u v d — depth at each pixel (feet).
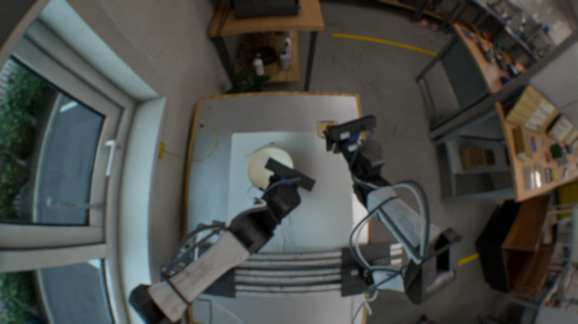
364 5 6.752
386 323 3.785
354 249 1.908
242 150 2.375
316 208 2.182
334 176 2.263
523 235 2.225
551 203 3.750
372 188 1.339
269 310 1.895
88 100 1.235
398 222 0.967
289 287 1.849
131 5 1.080
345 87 5.525
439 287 0.650
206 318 1.860
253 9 2.803
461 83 3.515
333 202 2.191
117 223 1.622
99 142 1.478
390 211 1.058
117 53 1.137
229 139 2.419
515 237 2.487
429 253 0.671
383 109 5.320
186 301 0.673
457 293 3.738
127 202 1.680
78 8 0.530
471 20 5.957
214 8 3.089
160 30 1.680
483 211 4.351
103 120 1.522
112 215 1.566
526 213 2.559
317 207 2.184
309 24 2.922
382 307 3.942
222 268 0.876
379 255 1.872
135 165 1.779
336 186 2.234
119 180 1.734
